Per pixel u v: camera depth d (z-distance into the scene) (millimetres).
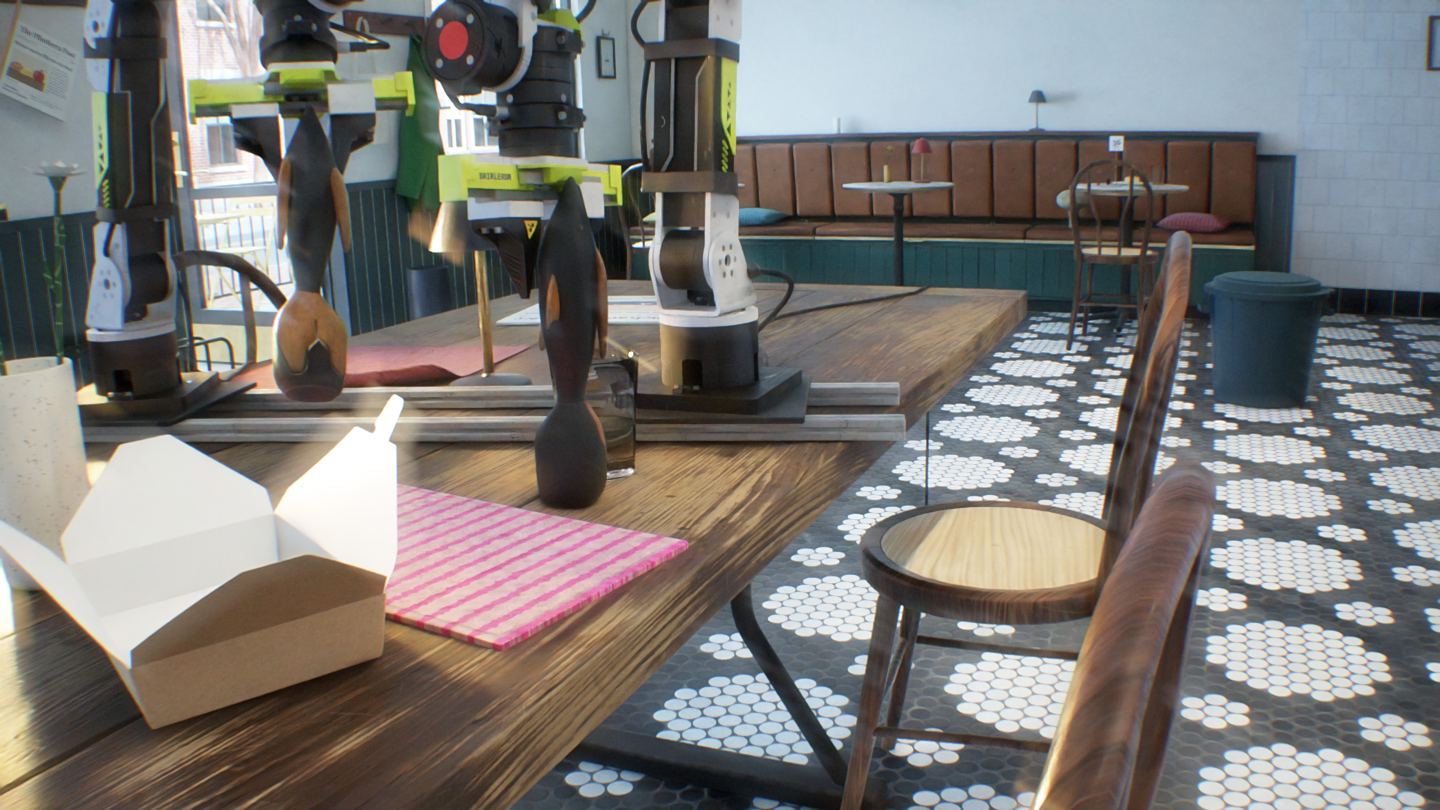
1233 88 6236
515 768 562
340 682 604
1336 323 5970
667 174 1047
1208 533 541
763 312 1812
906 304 1849
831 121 7230
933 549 1623
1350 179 6099
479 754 533
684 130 1043
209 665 562
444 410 1224
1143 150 6330
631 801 1833
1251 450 3653
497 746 546
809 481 949
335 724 558
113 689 594
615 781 1893
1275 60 6106
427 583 730
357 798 492
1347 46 5932
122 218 1098
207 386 1227
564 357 856
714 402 1053
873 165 6993
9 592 735
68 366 732
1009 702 2105
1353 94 5982
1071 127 6657
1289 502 3131
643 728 2068
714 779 1853
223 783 503
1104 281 6302
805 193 7230
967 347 1516
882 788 1779
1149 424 1340
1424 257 6033
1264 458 3559
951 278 6648
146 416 1128
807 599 2623
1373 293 6187
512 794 561
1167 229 6125
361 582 594
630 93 7728
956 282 6642
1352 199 6120
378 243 5513
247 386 1261
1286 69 6094
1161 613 362
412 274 5336
